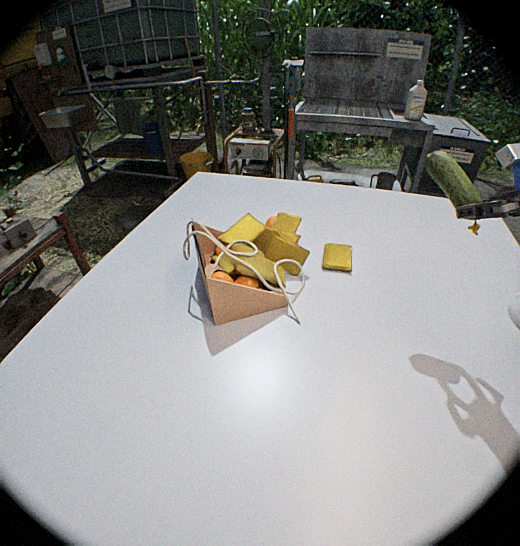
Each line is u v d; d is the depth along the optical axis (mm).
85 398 531
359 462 434
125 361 596
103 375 570
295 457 447
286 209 1065
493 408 476
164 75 2261
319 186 1205
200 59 2768
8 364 587
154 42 2066
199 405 521
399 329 632
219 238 760
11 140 3749
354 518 374
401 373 550
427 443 446
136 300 733
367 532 357
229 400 527
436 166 472
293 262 759
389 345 602
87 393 539
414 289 725
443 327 629
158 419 501
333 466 433
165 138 2480
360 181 2447
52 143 3736
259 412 508
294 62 2172
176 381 559
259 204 1102
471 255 822
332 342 615
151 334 649
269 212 1052
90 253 2094
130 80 2223
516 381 509
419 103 1648
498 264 786
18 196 3024
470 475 395
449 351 580
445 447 437
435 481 398
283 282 705
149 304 720
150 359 599
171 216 1056
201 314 689
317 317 669
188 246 738
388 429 471
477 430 450
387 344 604
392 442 453
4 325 1358
